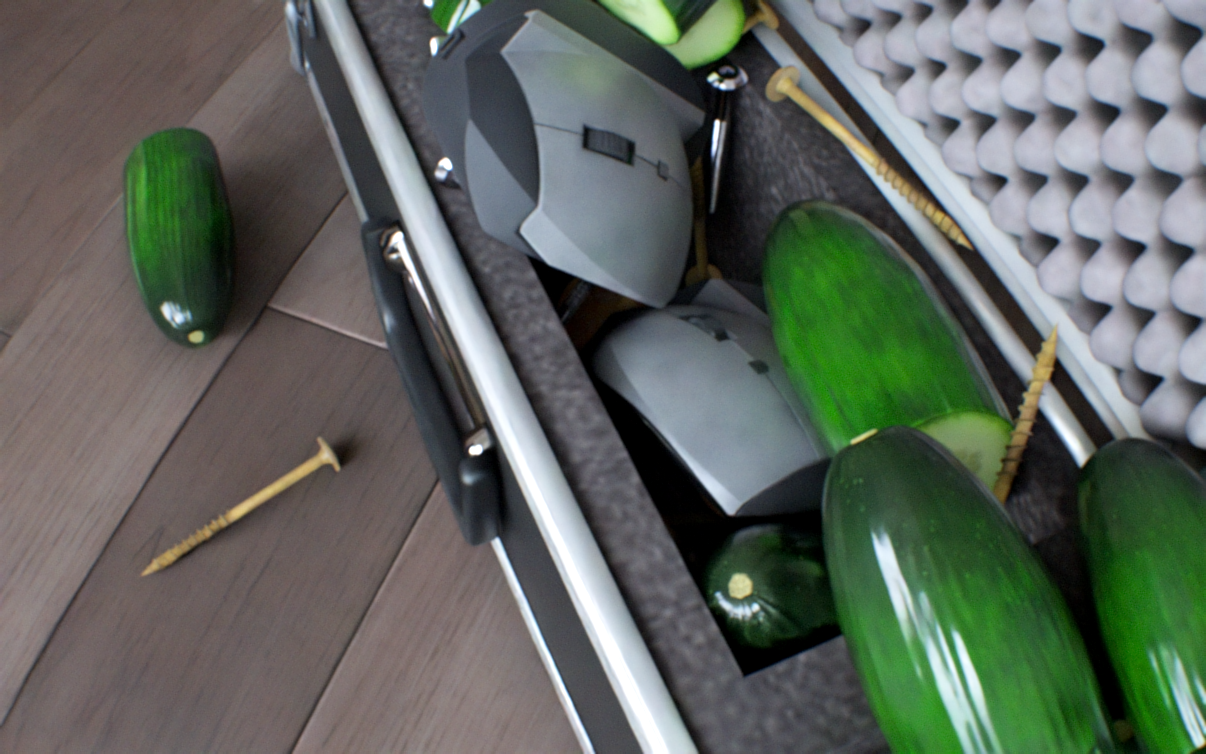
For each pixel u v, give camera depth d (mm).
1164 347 326
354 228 591
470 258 392
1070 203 356
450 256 388
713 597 323
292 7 523
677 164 397
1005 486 316
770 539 328
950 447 323
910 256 399
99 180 611
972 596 255
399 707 444
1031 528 356
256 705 441
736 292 438
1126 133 315
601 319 454
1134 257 341
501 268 389
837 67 448
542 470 341
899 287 343
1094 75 316
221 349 544
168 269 506
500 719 443
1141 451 300
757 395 374
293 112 644
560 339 373
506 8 357
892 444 274
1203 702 253
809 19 462
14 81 668
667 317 405
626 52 388
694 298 446
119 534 483
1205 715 251
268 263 576
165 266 507
